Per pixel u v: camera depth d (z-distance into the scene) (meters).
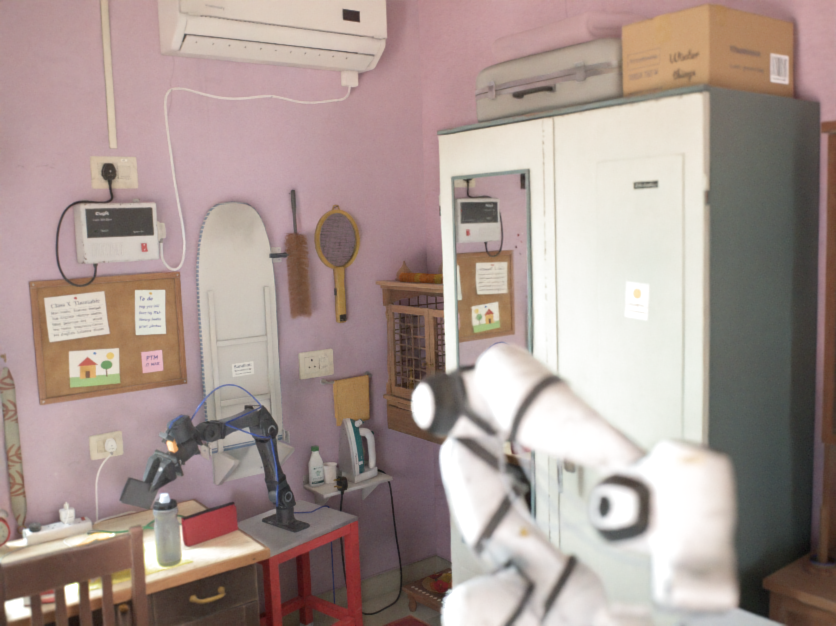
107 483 2.863
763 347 2.074
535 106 2.415
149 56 2.848
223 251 3.016
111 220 2.712
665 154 1.939
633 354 2.069
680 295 1.939
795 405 2.197
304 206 3.268
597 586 1.191
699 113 1.854
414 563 3.729
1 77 2.564
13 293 2.633
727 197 1.928
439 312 3.084
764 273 2.052
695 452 0.896
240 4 2.821
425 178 3.615
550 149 2.229
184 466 3.034
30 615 2.079
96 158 2.756
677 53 1.994
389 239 3.532
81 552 2.060
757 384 2.068
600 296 2.138
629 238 2.044
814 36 2.178
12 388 2.616
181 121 2.936
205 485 3.090
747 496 2.078
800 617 1.947
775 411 2.134
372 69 3.418
